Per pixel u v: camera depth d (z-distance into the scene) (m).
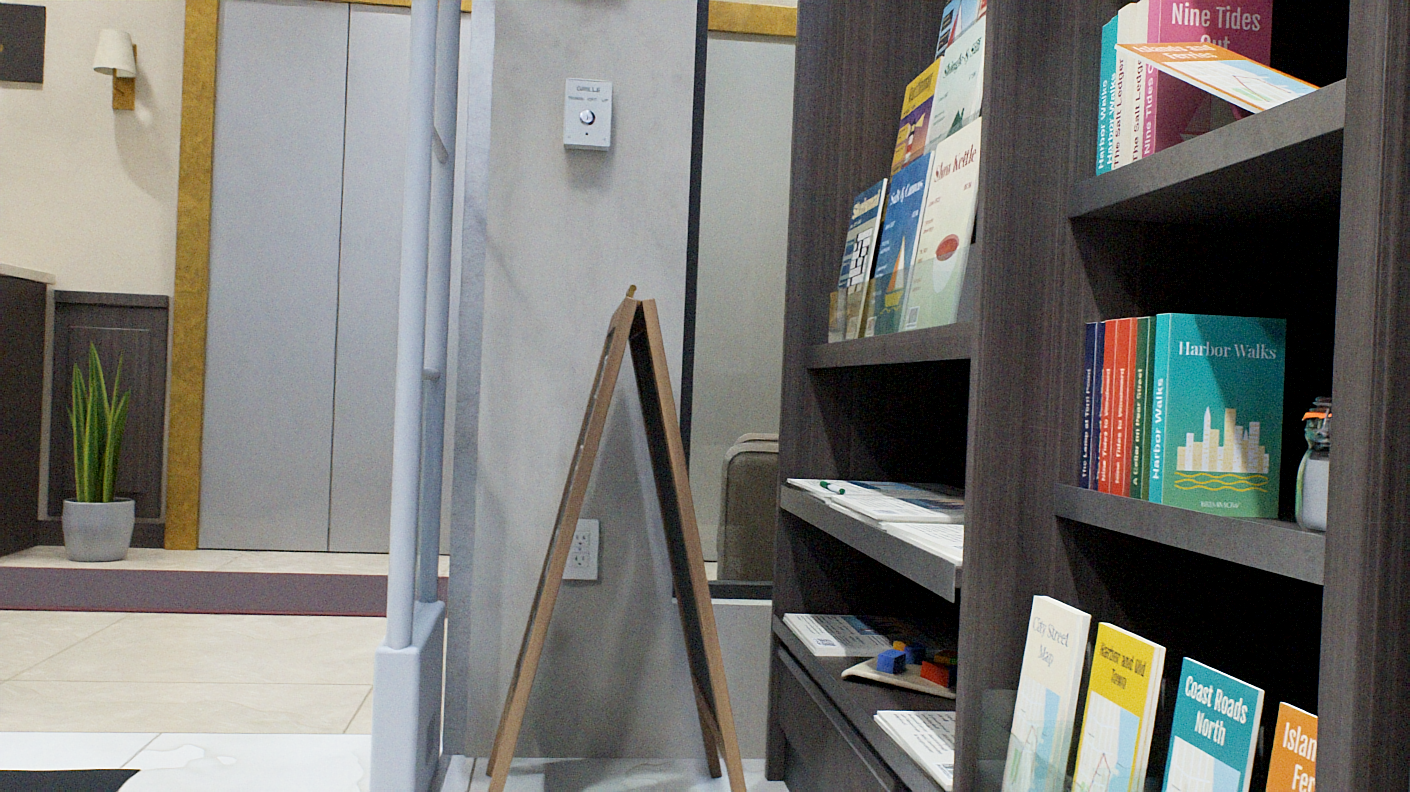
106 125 4.756
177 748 2.273
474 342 2.298
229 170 4.790
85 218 4.750
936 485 2.187
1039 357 1.224
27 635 3.163
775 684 2.224
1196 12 1.105
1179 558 1.245
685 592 2.077
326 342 4.843
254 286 4.807
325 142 4.833
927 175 1.759
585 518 2.312
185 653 3.036
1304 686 1.173
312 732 2.410
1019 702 1.182
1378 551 0.611
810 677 2.019
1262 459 1.064
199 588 3.913
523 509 2.297
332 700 2.654
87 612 3.490
